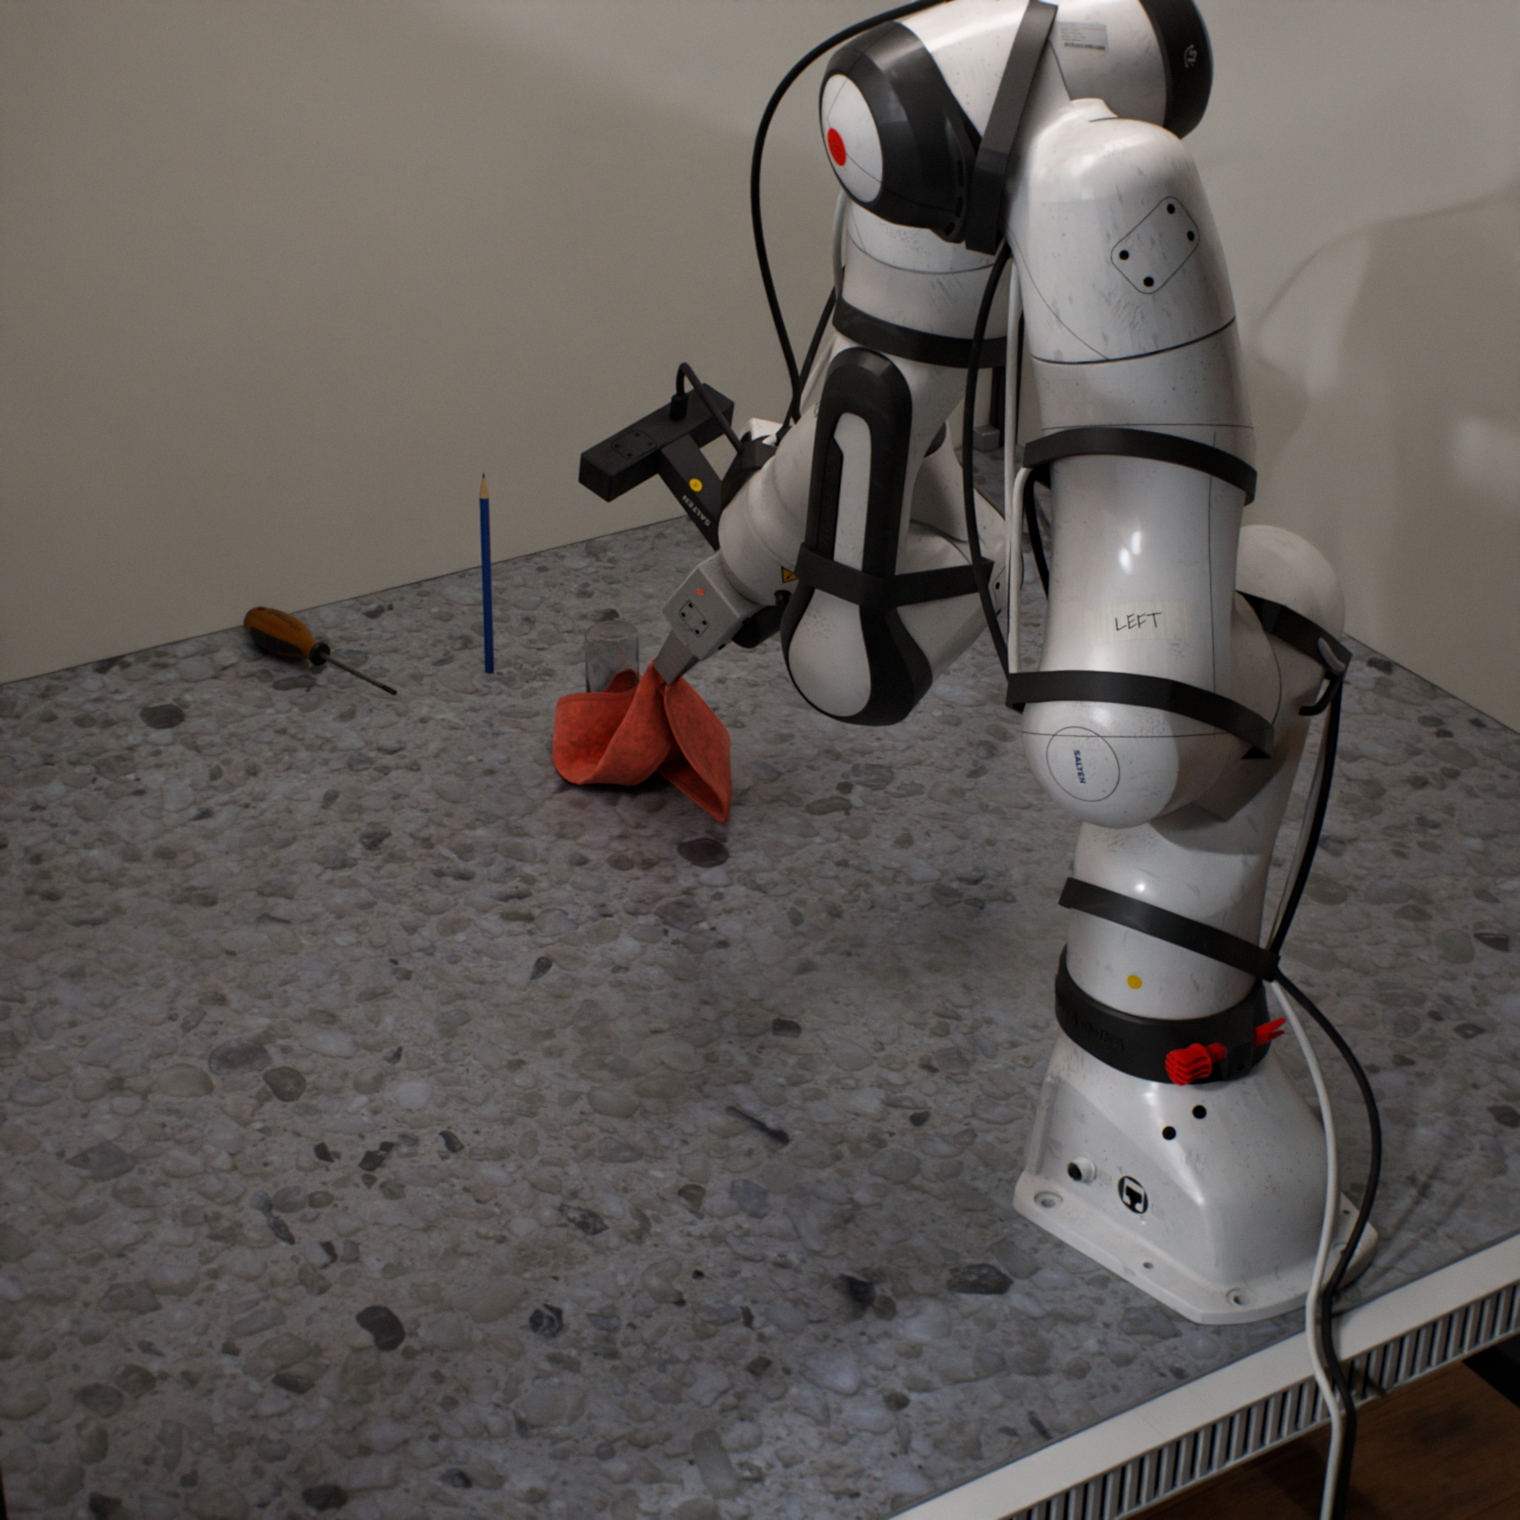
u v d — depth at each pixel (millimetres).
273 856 2099
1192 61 1593
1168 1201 1696
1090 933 1695
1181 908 1658
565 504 2534
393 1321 1667
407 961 1985
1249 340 2443
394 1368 1633
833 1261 1720
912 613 1831
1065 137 1539
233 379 2312
